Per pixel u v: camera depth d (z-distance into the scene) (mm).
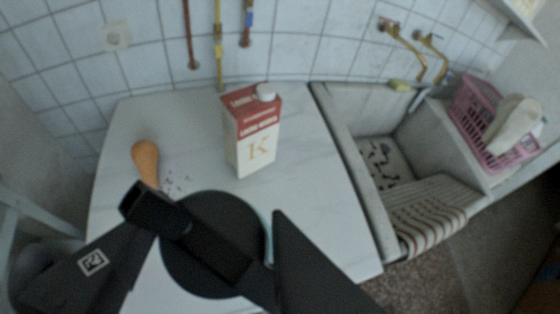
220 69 558
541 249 1301
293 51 606
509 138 454
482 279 1129
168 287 311
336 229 424
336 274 74
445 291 1087
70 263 58
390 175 899
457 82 876
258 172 478
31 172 431
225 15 464
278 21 512
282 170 490
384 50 655
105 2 323
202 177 451
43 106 449
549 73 522
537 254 1262
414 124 886
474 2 480
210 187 441
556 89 505
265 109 341
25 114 408
